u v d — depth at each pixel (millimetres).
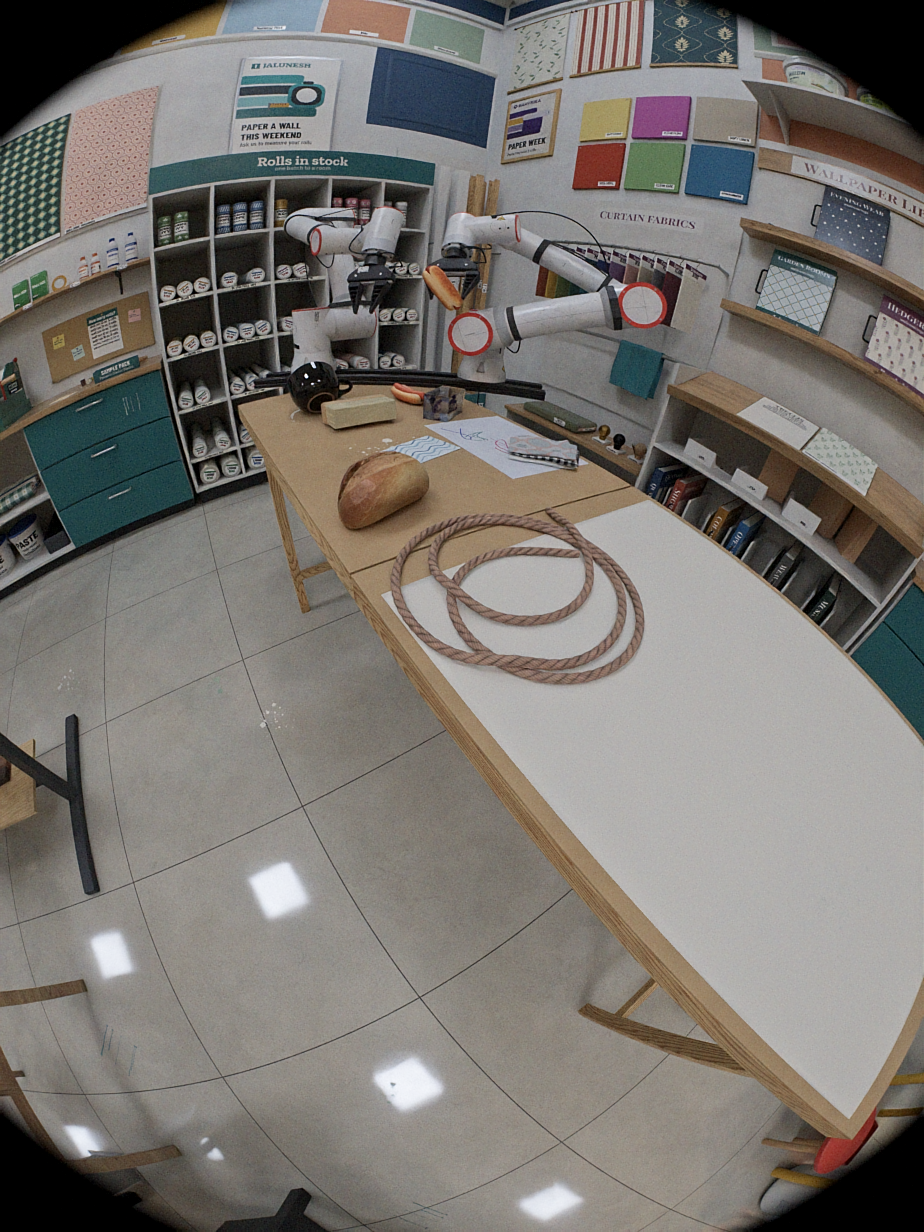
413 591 421
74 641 1199
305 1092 421
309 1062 488
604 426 1946
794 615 471
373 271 662
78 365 1203
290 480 578
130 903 652
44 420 992
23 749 666
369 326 986
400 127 1098
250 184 871
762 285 971
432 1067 523
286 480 578
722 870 236
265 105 609
